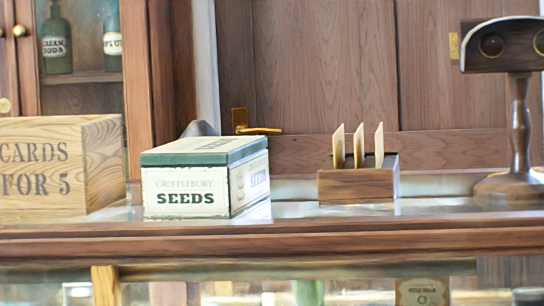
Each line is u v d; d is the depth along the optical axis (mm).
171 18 3391
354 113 3469
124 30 3152
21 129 1859
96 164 1892
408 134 3443
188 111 3415
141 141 3181
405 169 3456
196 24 3404
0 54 3202
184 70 3403
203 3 3395
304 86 3479
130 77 3165
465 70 1799
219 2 3467
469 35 1744
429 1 3406
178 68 3405
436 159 3441
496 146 3415
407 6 3415
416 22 3417
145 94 3165
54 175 1855
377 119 3450
